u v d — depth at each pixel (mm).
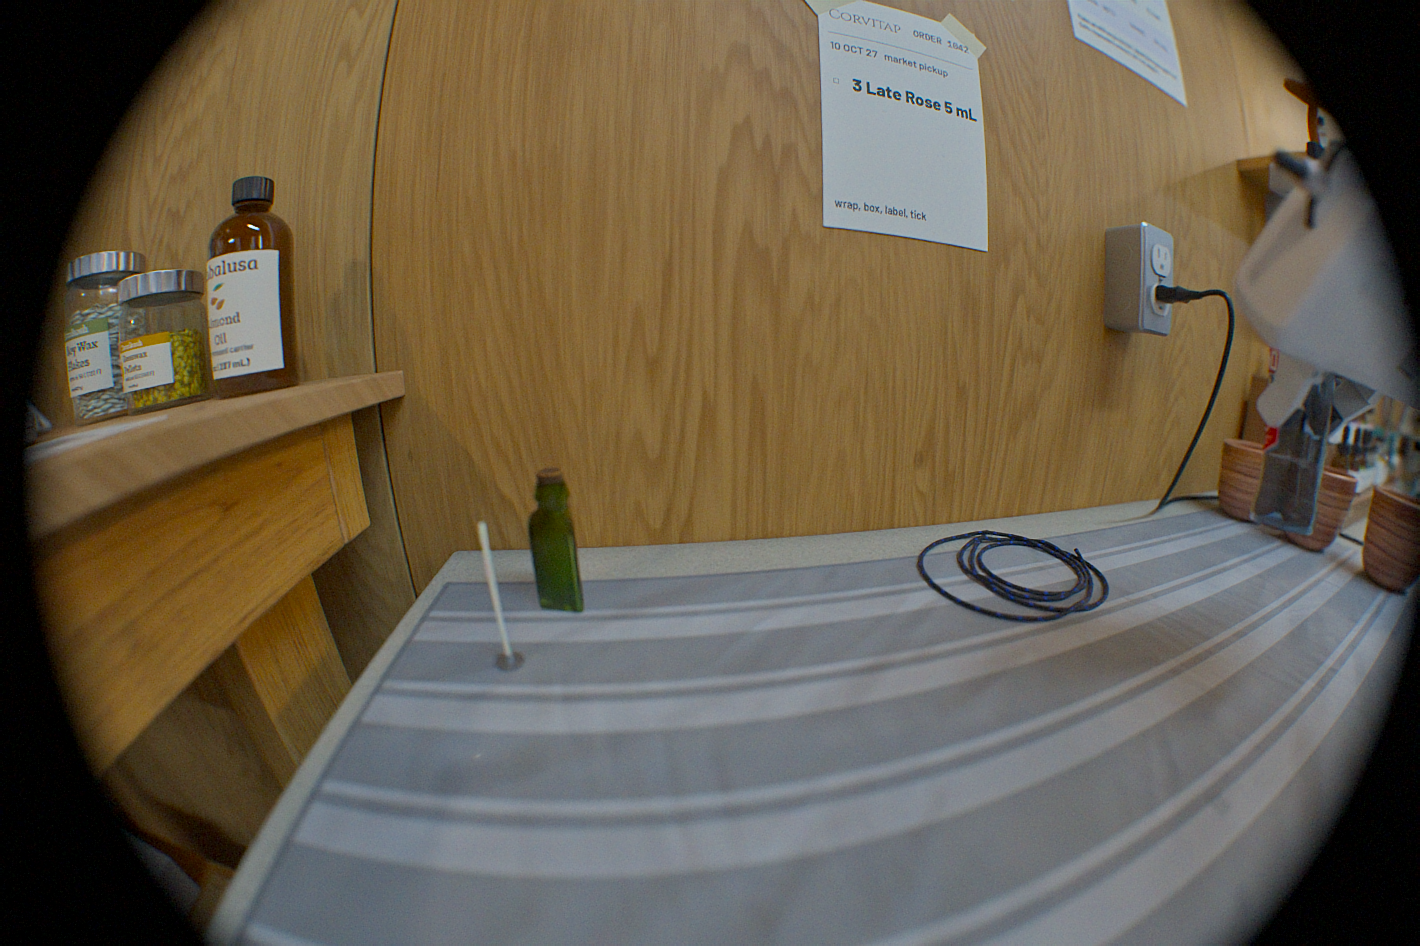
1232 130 336
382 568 336
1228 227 375
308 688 234
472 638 233
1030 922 88
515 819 132
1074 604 246
